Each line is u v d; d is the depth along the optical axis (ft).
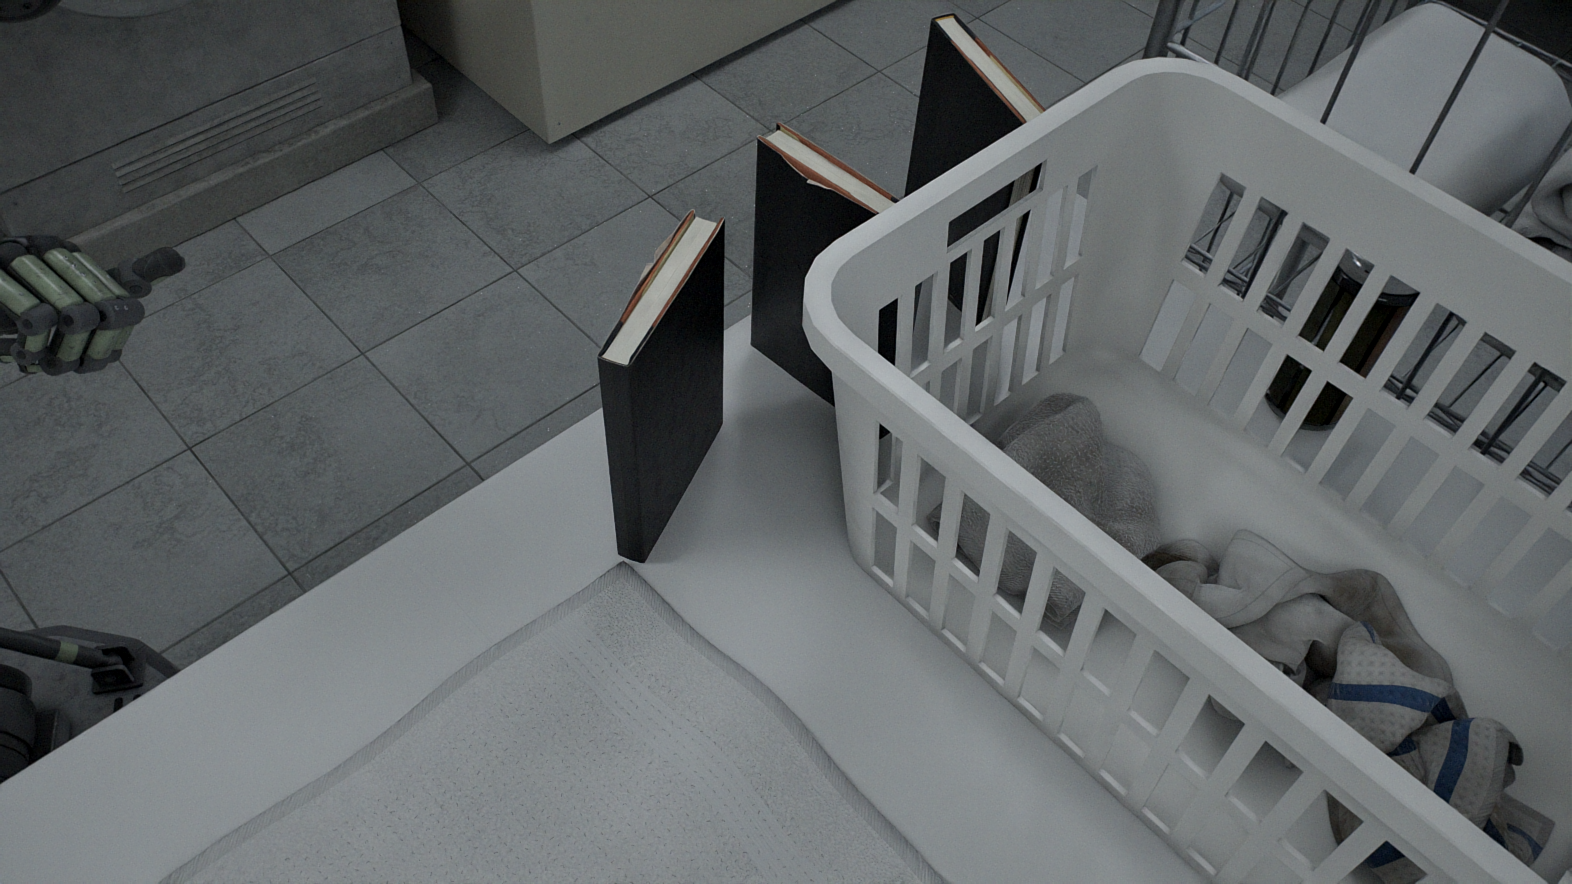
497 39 8.389
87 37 6.925
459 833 2.684
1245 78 4.764
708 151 8.815
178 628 6.362
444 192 8.445
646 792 2.756
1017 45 9.740
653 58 8.824
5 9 3.465
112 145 7.404
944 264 2.825
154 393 7.288
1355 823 2.695
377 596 3.045
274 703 2.863
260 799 2.725
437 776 2.759
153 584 6.513
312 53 7.936
